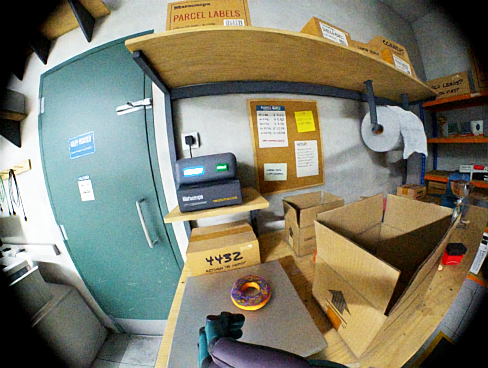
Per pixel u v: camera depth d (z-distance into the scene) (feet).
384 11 2.356
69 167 1.640
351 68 1.544
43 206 1.547
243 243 1.569
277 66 1.605
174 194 2.125
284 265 1.611
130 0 1.327
